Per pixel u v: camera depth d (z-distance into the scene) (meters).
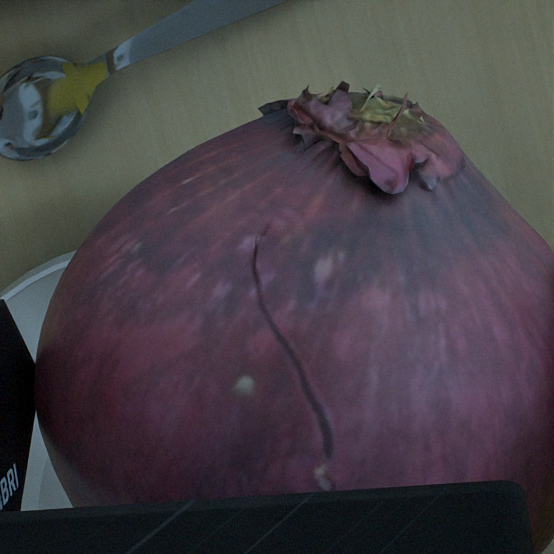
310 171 0.127
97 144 0.338
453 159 0.131
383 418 0.118
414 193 0.126
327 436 0.117
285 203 0.125
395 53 0.292
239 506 0.082
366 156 0.125
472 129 0.286
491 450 0.123
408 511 0.080
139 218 0.134
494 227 0.131
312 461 0.118
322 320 0.119
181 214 0.130
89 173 0.341
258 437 0.118
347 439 0.118
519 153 0.282
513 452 0.124
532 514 0.129
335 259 0.121
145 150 0.331
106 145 0.336
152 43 0.310
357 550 0.079
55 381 0.135
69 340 0.133
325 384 0.118
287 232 0.123
